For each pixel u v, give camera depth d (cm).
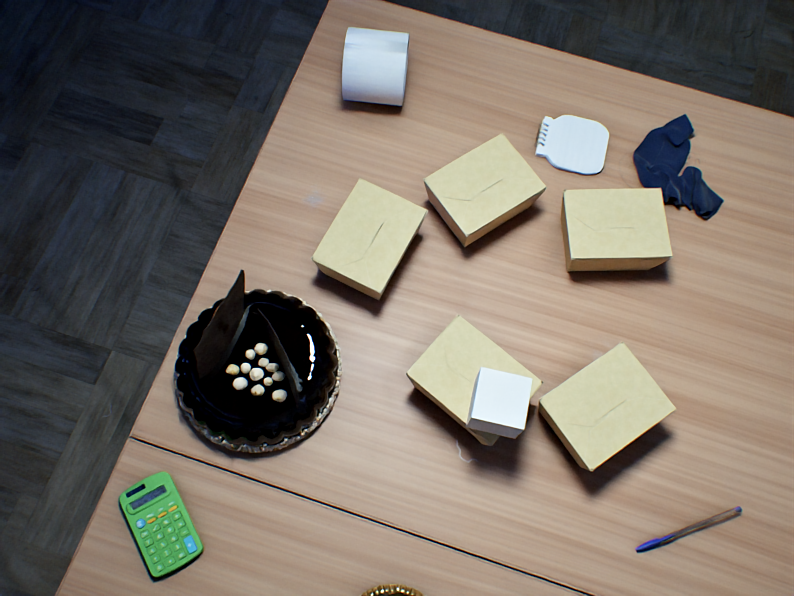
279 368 86.7
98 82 199.0
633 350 95.2
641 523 87.5
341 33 111.3
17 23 205.0
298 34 207.0
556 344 95.1
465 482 88.5
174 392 91.1
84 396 168.9
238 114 197.0
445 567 85.0
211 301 95.5
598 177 104.1
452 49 111.0
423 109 107.0
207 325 81.9
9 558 156.2
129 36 204.7
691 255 100.3
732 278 99.3
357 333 94.7
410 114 106.7
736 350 95.6
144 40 204.4
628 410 85.8
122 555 84.3
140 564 84.0
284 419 85.1
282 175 102.4
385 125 105.9
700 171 102.9
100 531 85.1
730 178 104.8
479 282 97.8
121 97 197.6
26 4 207.4
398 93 100.8
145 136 193.6
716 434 91.6
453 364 87.0
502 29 210.1
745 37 212.2
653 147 106.0
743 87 205.9
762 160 106.0
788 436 91.9
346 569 84.6
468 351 87.6
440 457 89.5
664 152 105.7
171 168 190.6
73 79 199.1
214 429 85.2
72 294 177.5
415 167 103.6
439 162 104.0
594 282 98.3
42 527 158.6
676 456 90.5
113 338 174.0
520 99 108.3
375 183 102.5
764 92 205.6
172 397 90.9
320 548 85.3
